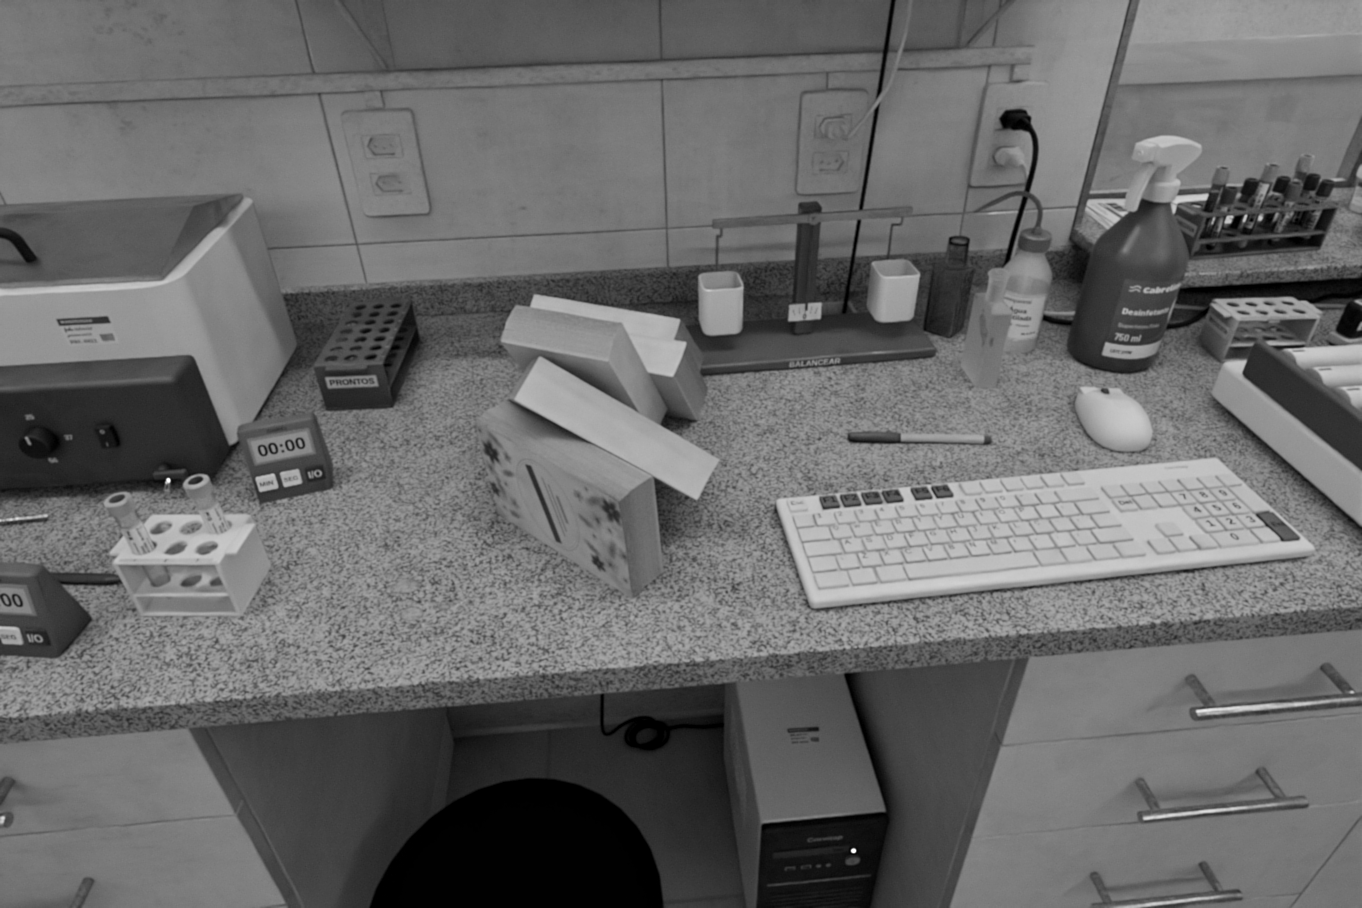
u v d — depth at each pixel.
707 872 1.435
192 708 0.635
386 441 0.906
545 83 1.004
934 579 0.702
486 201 1.085
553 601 0.708
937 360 1.024
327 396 0.947
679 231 1.131
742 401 0.957
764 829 1.115
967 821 0.904
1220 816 0.830
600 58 1.001
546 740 1.655
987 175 1.113
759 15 0.990
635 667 0.652
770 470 0.851
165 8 0.934
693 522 0.788
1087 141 1.109
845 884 1.206
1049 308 1.131
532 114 1.030
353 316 1.140
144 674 0.654
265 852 0.815
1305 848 0.973
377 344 0.963
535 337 0.766
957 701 0.908
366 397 0.950
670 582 0.724
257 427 0.798
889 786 1.188
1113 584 0.711
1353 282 1.177
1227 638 0.695
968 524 0.752
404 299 1.133
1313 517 0.776
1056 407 0.934
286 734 0.878
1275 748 0.849
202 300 0.823
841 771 1.181
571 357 0.754
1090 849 0.932
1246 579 0.713
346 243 1.101
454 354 1.060
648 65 1.001
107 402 0.782
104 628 0.694
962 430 0.901
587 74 1.001
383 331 1.076
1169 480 0.797
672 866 1.445
